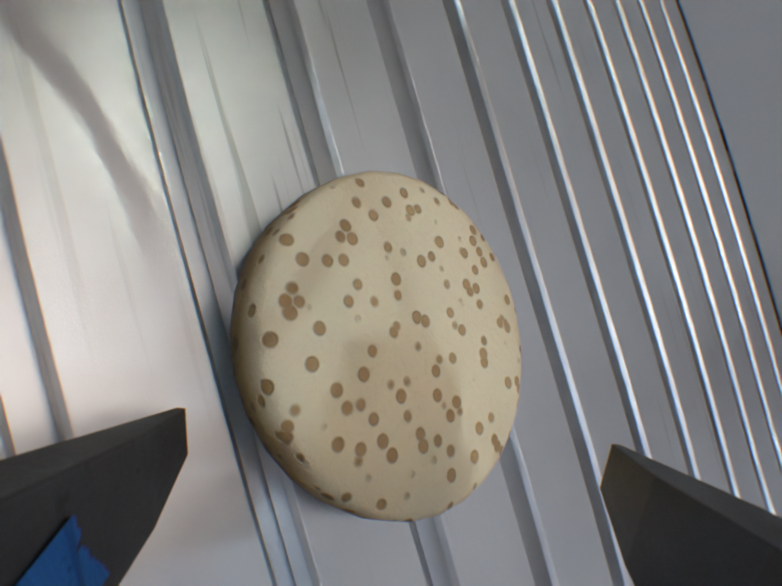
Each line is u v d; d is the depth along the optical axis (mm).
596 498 200
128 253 111
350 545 128
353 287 120
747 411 303
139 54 133
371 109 164
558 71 244
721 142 375
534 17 241
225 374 130
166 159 132
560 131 233
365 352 119
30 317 102
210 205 125
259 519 128
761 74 357
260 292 107
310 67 153
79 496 64
